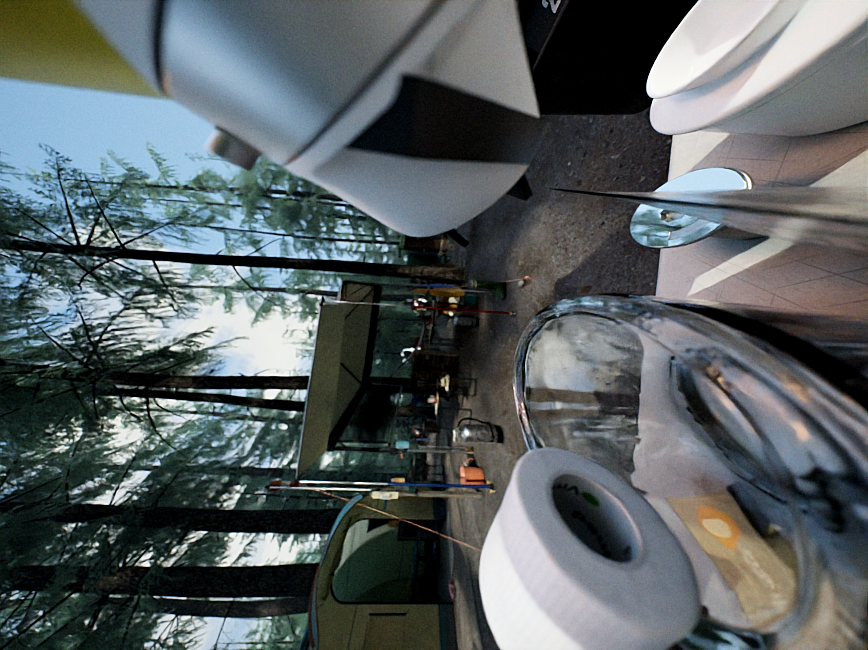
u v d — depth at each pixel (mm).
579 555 56
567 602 52
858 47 90
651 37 322
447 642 2743
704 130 140
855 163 123
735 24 115
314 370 2223
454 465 4007
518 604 64
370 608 2988
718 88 118
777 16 92
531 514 63
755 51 104
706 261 183
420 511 4362
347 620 2867
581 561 54
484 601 81
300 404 6060
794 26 94
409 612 2974
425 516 4269
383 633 2772
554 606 54
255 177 13726
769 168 155
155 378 4957
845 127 127
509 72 52
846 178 125
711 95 121
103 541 5018
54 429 5268
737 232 149
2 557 5075
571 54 347
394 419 3599
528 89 60
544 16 279
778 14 92
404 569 4959
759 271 153
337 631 2770
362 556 4606
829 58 91
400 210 73
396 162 56
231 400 5962
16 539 5144
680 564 55
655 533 61
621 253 1119
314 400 2256
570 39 327
